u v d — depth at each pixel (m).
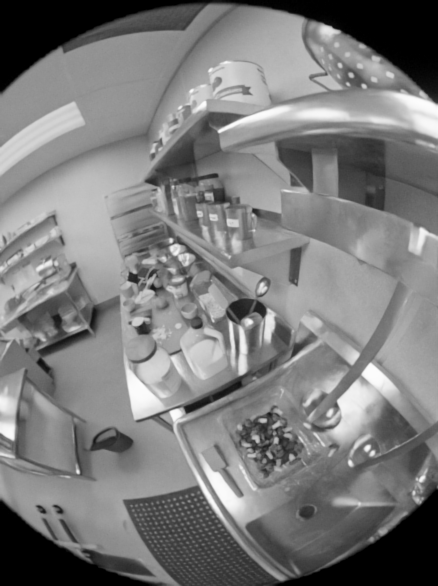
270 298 0.854
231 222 0.463
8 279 1.684
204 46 0.224
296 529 0.220
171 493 0.757
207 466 0.430
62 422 1.000
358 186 0.208
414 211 0.171
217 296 0.722
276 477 0.357
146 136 1.828
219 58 0.268
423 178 0.060
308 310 0.582
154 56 0.279
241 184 0.694
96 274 2.570
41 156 0.886
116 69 0.290
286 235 0.482
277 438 0.448
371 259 0.114
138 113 1.077
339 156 0.131
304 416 0.247
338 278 0.454
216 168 0.804
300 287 0.632
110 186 2.026
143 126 1.476
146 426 1.273
